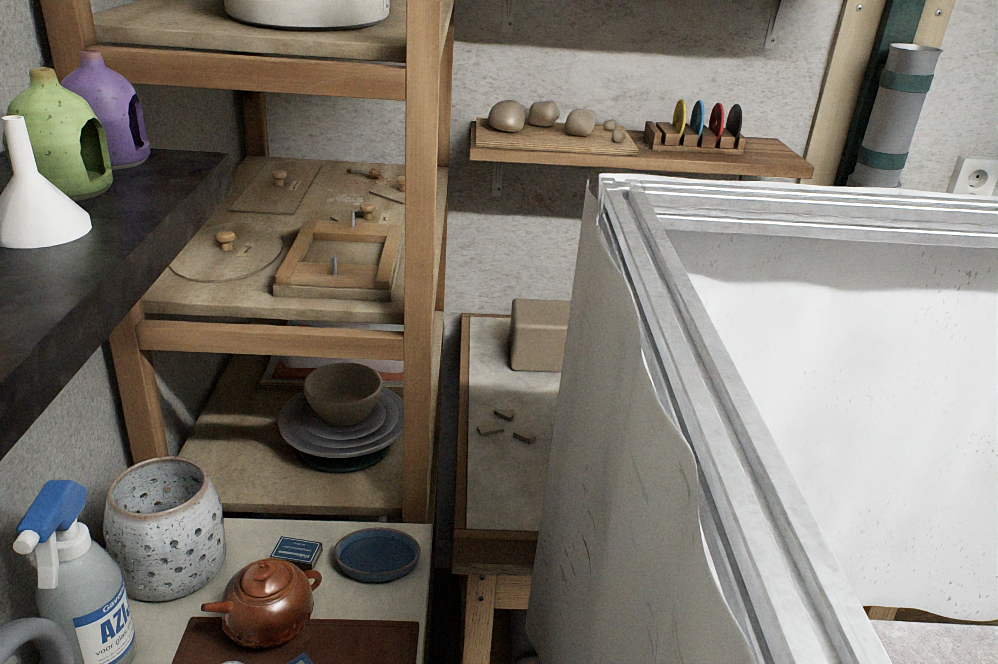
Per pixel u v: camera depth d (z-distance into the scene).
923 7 1.425
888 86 1.403
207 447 1.226
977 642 1.113
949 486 1.048
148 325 0.948
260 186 1.348
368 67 0.806
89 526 0.959
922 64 1.366
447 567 2.101
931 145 1.594
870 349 0.936
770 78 1.522
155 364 1.142
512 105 1.411
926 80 1.381
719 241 0.868
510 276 1.710
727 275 0.892
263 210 1.249
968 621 1.803
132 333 0.947
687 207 0.793
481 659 1.278
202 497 0.884
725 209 0.794
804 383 0.966
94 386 0.954
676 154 1.421
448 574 2.085
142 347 0.956
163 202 0.656
